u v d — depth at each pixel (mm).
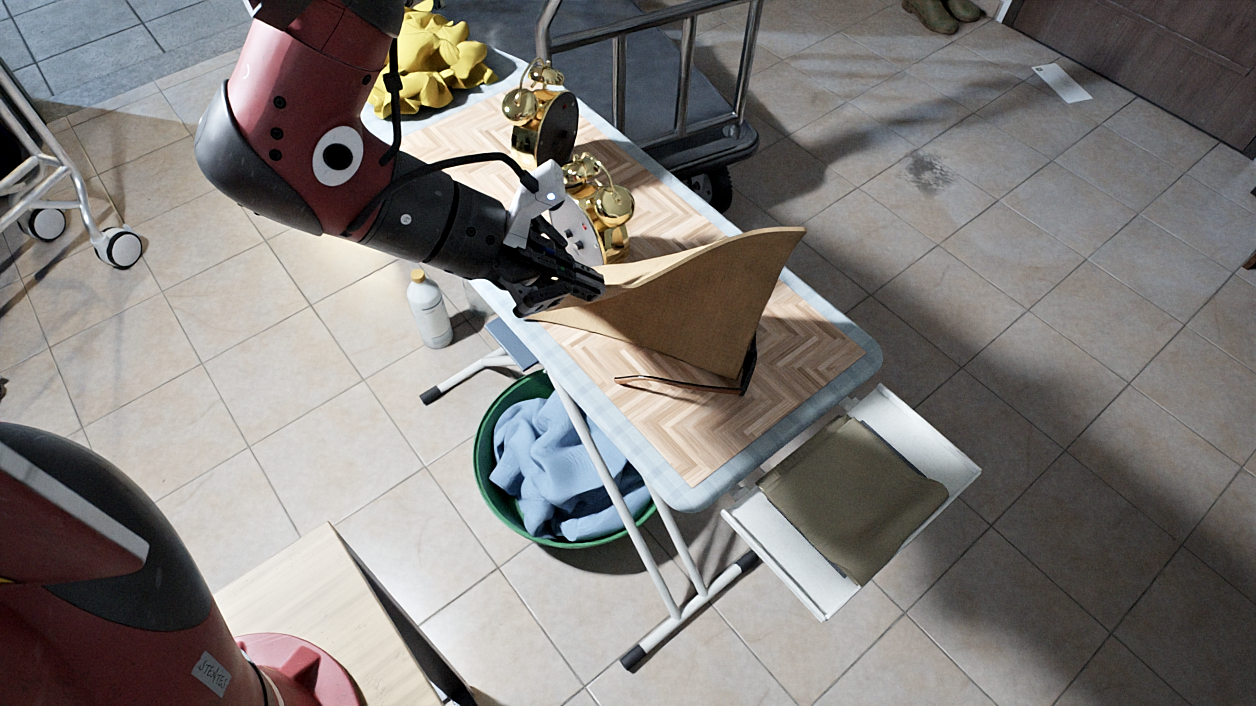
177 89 2509
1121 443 1749
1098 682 1440
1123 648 1477
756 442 776
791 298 886
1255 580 1557
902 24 2770
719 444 773
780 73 2579
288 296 1986
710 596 1515
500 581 1550
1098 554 1591
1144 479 1694
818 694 1427
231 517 1624
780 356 837
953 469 782
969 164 2316
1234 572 1567
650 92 2035
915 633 1494
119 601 365
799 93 2514
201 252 2075
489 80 1126
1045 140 2390
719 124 1867
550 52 1479
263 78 466
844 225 2155
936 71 2600
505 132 1058
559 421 1518
